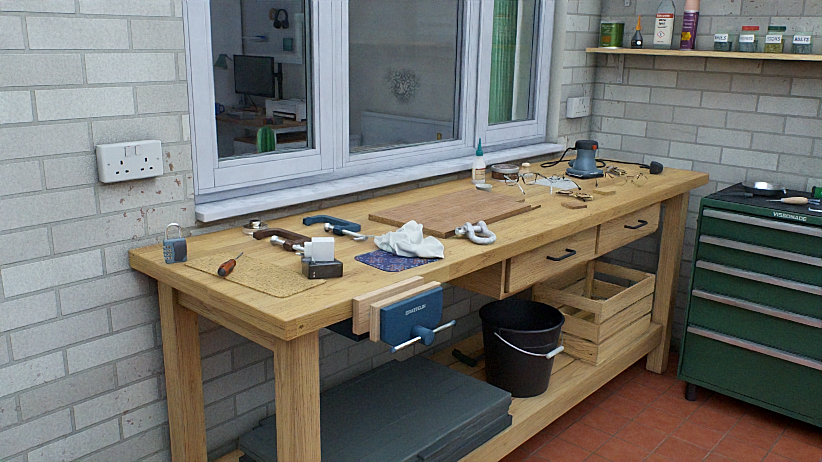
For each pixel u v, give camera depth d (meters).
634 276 2.914
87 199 1.618
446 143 2.649
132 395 1.803
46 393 1.636
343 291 1.470
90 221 1.633
